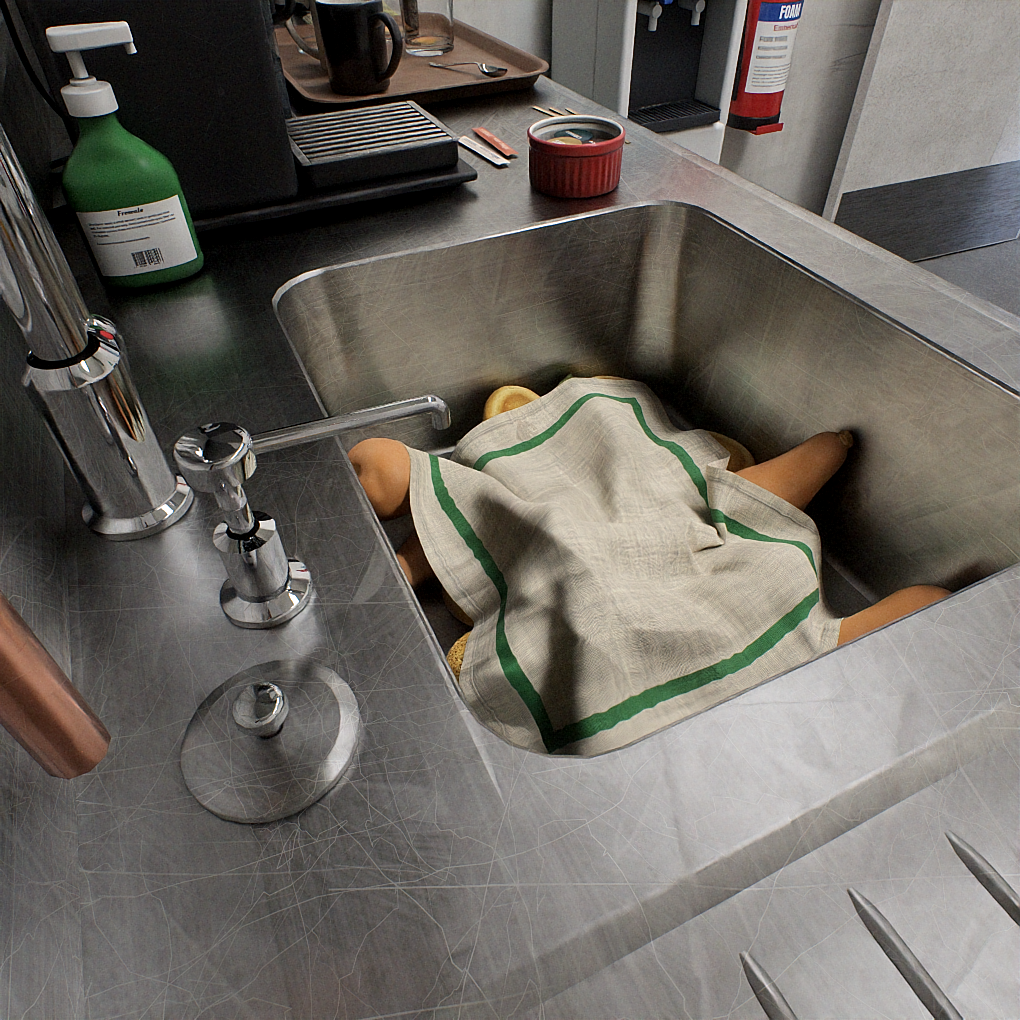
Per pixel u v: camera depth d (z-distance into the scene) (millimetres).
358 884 247
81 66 478
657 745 282
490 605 537
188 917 241
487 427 690
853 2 2080
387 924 238
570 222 649
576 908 241
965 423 478
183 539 367
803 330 583
